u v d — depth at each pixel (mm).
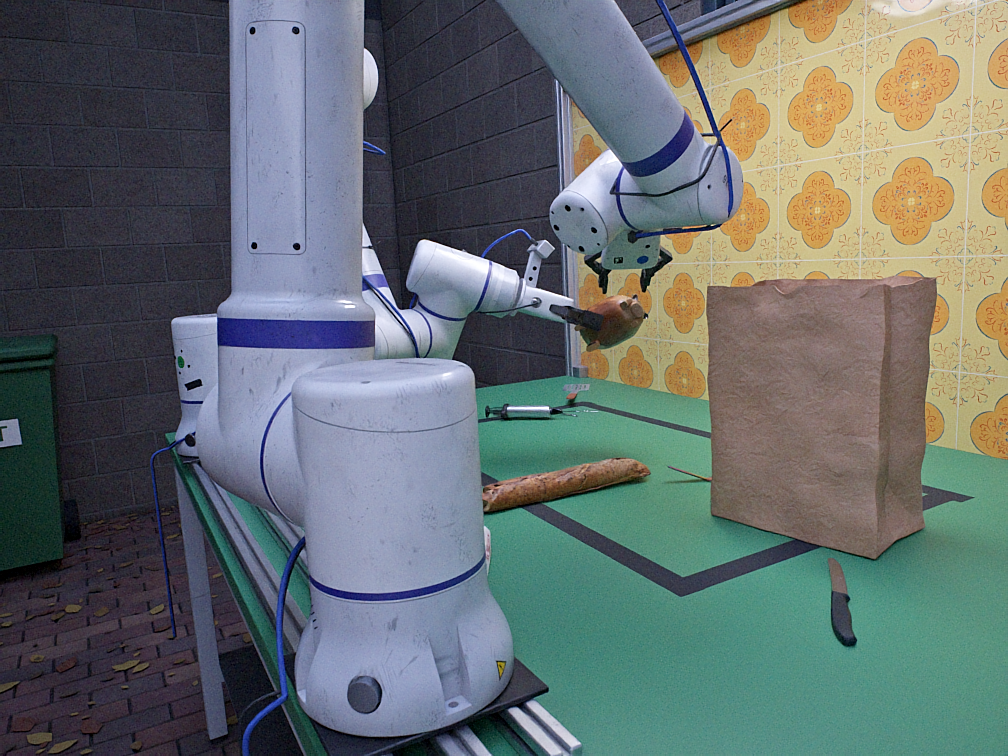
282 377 701
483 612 650
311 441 594
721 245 1908
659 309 2148
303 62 692
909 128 1442
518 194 3348
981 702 658
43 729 2158
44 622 2834
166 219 3993
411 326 1332
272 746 1663
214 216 4111
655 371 2197
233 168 721
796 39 1639
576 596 903
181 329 1514
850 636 761
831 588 890
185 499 1940
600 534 1098
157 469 4111
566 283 2481
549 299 1388
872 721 640
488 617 654
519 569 990
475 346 3908
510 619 854
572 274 2483
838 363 958
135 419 4028
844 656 743
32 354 3023
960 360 1411
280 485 650
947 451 1430
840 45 1548
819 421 992
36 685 2395
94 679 2413
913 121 1434
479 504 648
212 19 3995
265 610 881
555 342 3235
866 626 798
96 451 3951
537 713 626
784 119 1692
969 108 1341
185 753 2020
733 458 1097
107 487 3997
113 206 3864
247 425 701
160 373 4064
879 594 869
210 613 2005
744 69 1774
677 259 2057
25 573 3323
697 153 909
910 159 1448
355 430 574
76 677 2430
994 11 1286
